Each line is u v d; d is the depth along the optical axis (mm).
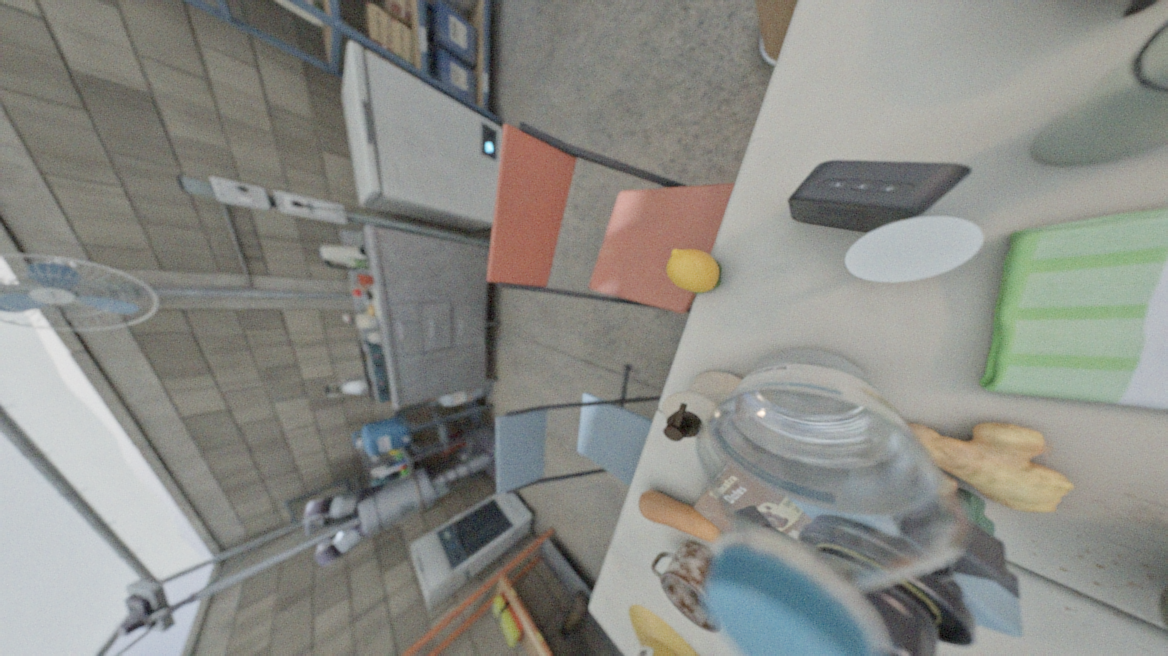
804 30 235
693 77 901
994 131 179
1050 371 170
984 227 188
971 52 180
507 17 1542
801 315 270
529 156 502
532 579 2095
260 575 1959
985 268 190
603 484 1622
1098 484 174
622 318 1298
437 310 1822
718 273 302
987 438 190
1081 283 160
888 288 225
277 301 1747
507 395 2413
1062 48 159
